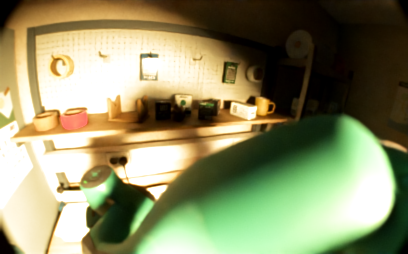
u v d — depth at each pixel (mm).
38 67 398
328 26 1047
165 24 557
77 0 392
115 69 561
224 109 853
